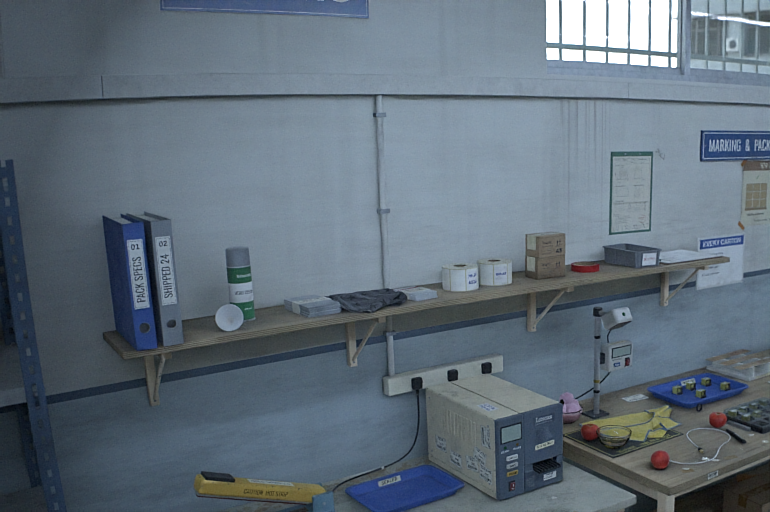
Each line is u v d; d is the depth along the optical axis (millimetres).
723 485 3975
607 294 3348
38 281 2058
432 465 2763
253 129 2338
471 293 2654
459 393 2732
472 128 2798
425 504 2548
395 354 2793
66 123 2022
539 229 3066
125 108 2107
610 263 3203
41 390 1705
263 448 2560
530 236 2865
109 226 2060
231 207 2347
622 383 3507
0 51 1873
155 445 2343
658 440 2919
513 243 3005
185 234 2280
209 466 2460
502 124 2870
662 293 3529
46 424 1725
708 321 3778
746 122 3672
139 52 2097
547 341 3201
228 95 2257
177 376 2346
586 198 3177
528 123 2937
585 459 2896
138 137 2144
